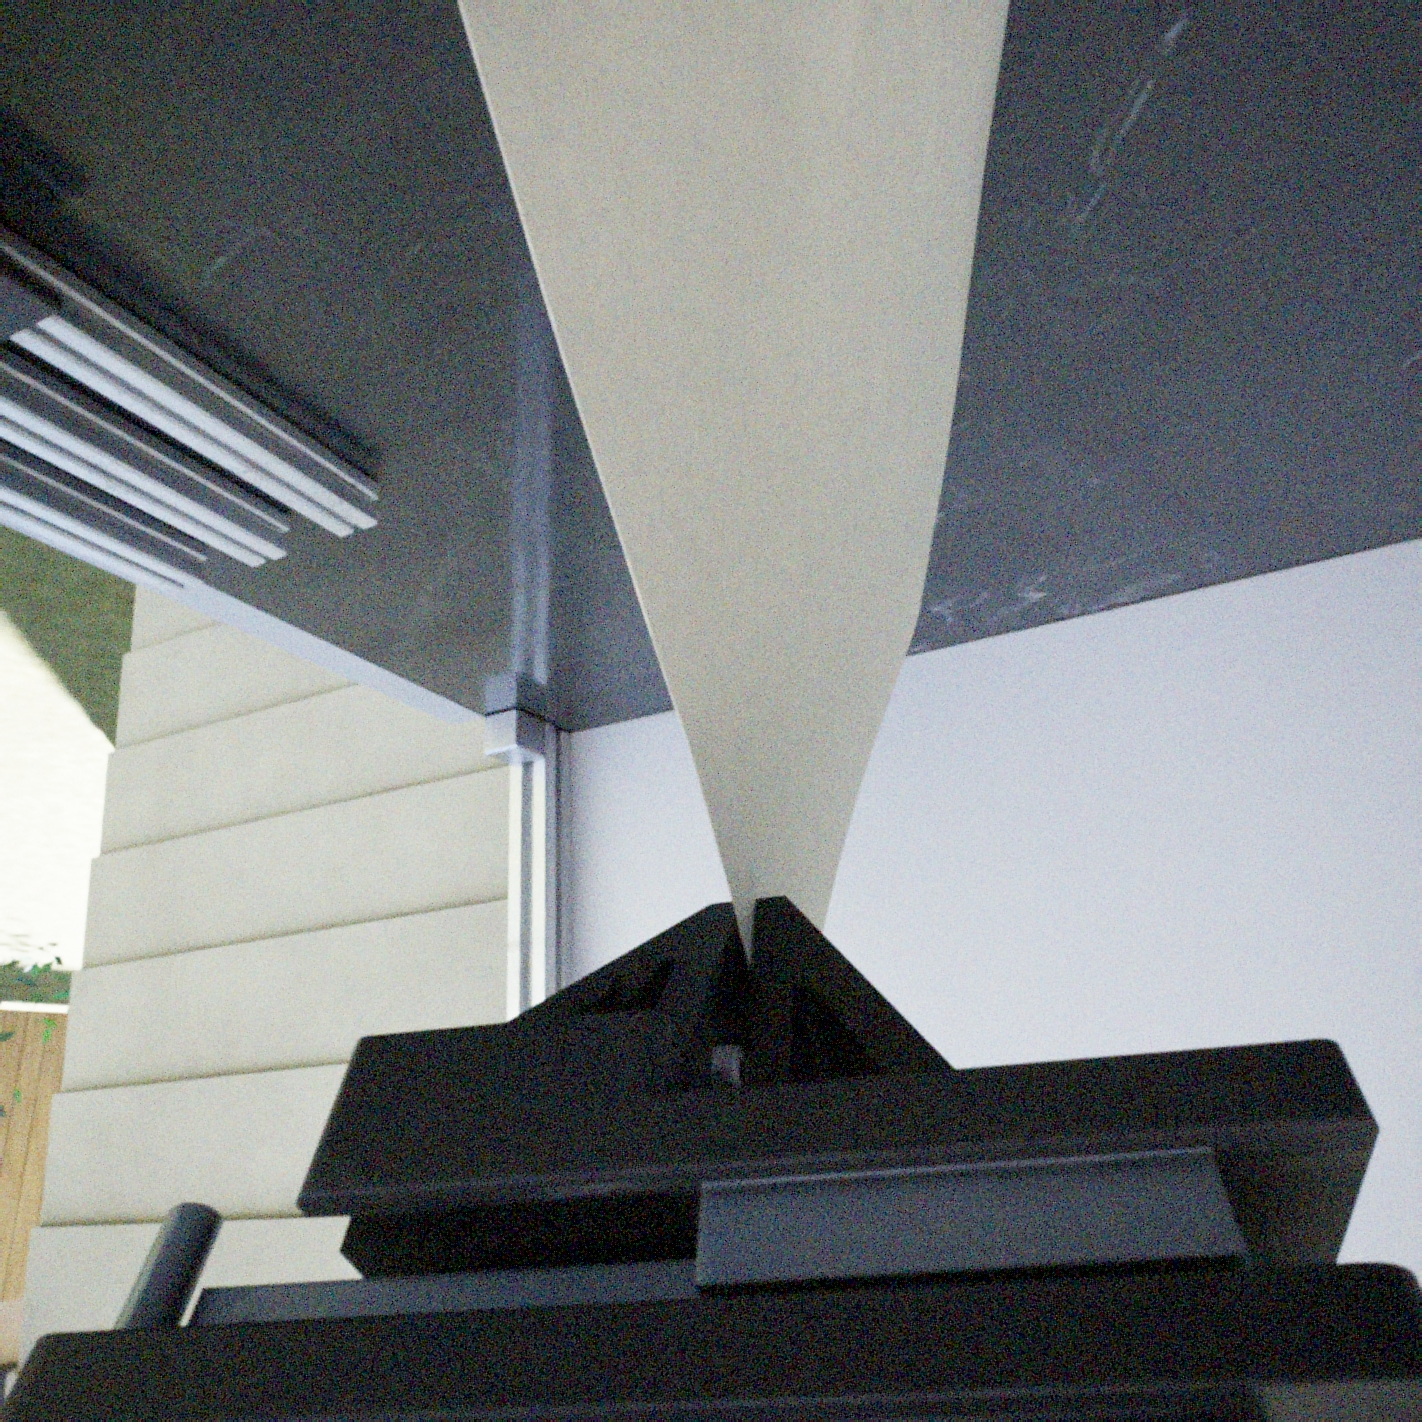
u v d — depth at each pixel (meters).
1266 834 0.518
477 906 1.105
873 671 0.247
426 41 0.255
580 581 0.515
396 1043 0.099
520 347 0.357
